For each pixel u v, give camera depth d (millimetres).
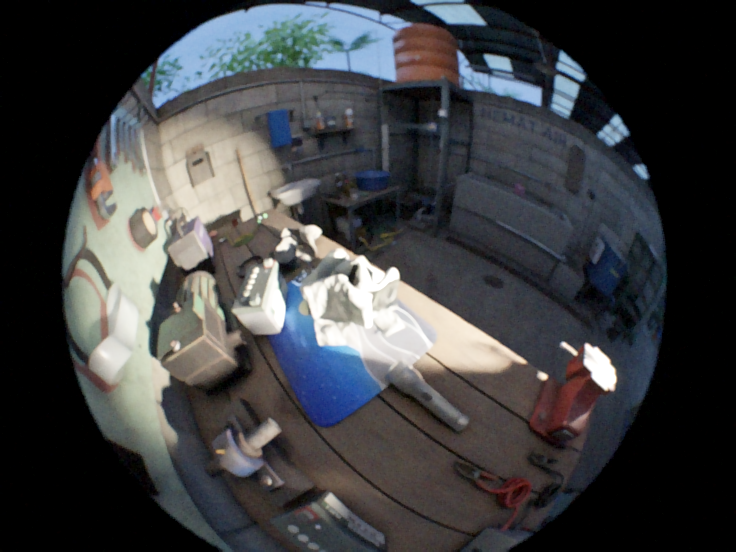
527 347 1057
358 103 1462
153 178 422
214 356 230
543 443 138
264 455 174
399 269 1790
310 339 367
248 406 248
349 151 1759
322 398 280
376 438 230
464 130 1761
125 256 165
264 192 1411
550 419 158
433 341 348
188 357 193
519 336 1141
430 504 127
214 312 292
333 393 287
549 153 1074
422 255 1932
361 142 1816
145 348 160
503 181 1814
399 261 1877
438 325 377
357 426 246
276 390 289
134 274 196
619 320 631
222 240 725
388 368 317
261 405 264
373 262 1886
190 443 141
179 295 281
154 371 176
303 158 1490
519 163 1490
